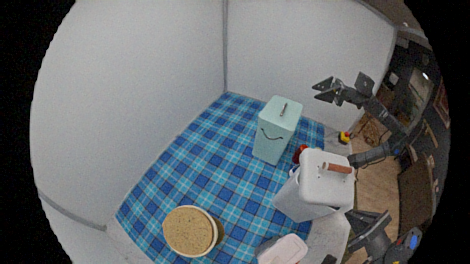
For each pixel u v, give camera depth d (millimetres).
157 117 556
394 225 559
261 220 453
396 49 1219
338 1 274
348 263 535
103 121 294
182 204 478
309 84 726
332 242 346
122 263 179
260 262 224
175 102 634
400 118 2450
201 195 514
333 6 316
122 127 387
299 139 746
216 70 849
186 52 546
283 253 242
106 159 334
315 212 306
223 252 358
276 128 467
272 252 245
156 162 601
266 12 523
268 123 473
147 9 239
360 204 1008
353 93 322
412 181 610
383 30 208
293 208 389
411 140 1038
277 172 603
